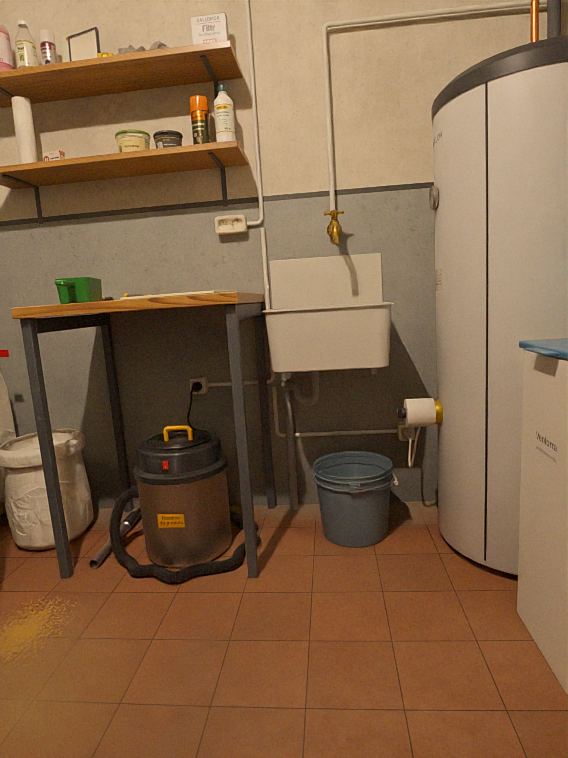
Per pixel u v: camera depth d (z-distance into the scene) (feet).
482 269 4.088
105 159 5.167
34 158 5.536
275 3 5.401
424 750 2.813
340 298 5.885
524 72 3.623
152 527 5.010
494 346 4.113
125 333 6.231
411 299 5.826
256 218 5.831
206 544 5.043
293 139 5.638
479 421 4.330
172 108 5.702
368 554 5.054
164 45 5.279
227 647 3.803
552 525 3.235
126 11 5.560
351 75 5.460
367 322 4.807
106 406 6.429
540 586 3.469
